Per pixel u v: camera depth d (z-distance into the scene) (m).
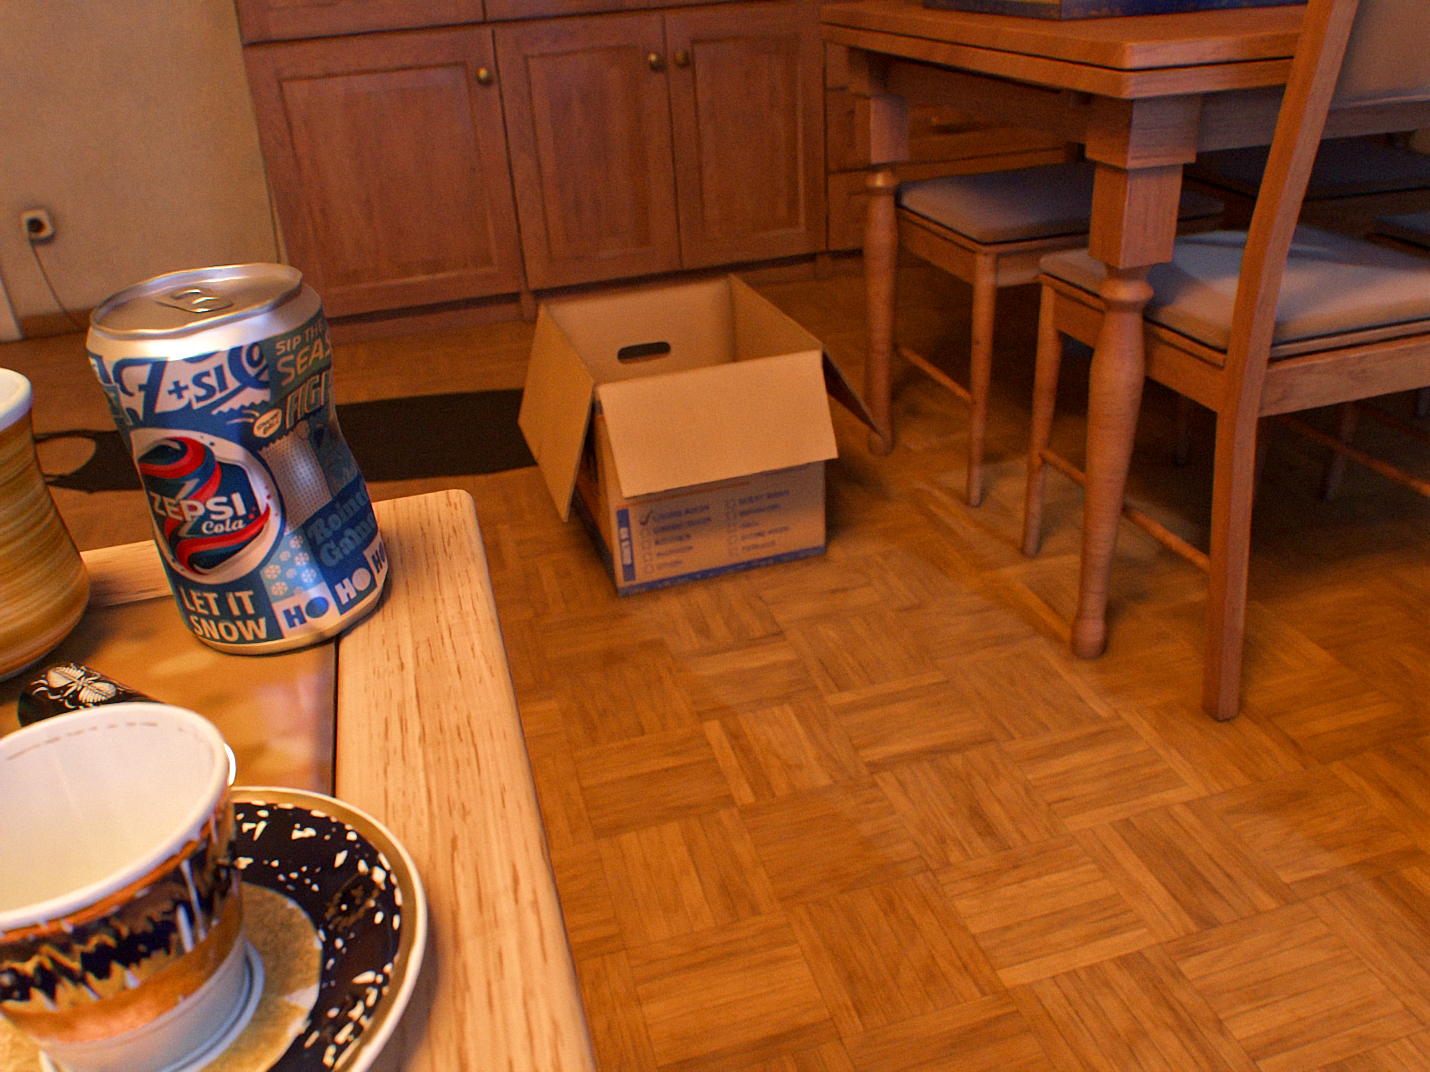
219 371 0.327
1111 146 1.179
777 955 1.081
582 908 1.148
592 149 2.758
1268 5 1.377
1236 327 1.191
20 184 2.910
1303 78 1.039
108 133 2.916
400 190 2.678
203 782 0.240
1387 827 1.178
